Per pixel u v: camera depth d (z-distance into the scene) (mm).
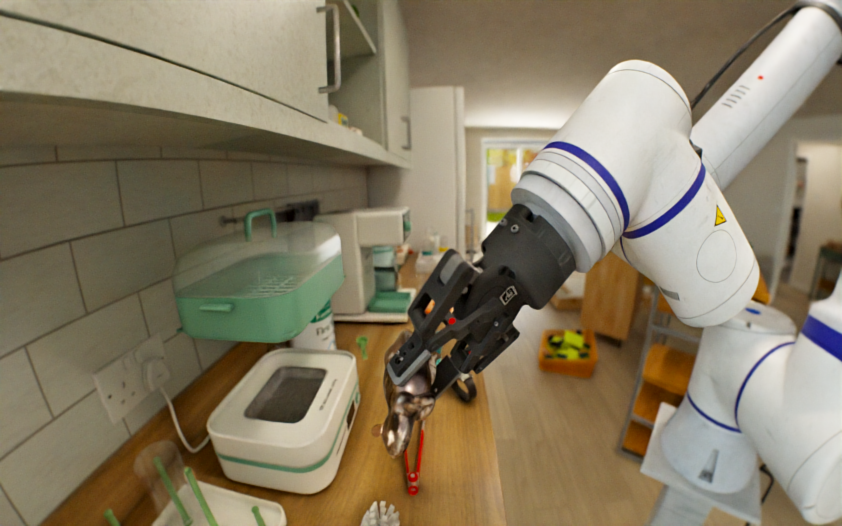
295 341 721
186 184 527
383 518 352
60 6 88
